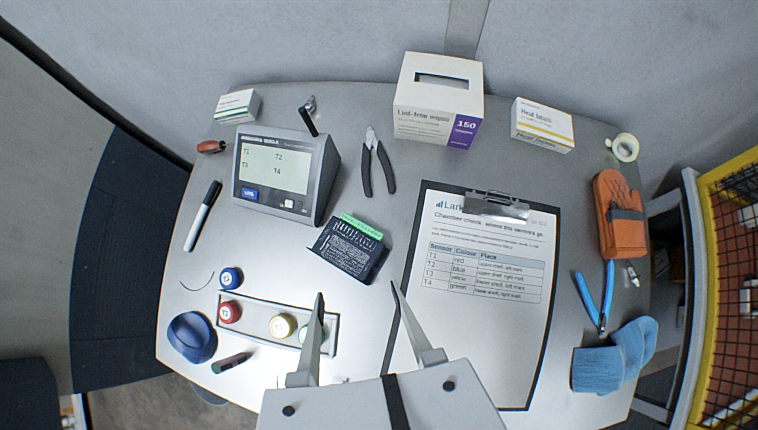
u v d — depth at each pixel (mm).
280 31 351
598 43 246
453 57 334
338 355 303
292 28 345
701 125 246
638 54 221
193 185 402
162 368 825
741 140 181
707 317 213
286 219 357
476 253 327
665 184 513
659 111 295
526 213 326
